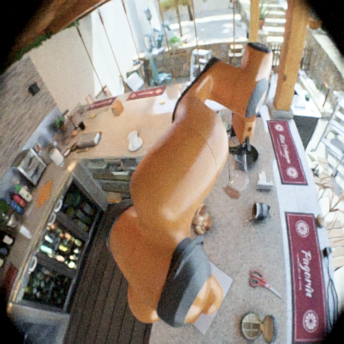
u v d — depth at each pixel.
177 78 4.310
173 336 0.685
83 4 1.544
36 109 1.813
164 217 0.183
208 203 1.030
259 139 1.206
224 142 0.228
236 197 1.000
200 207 0.980
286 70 1.009
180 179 0.184
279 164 1.036
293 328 0.556
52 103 2.062
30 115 1.733
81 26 2.360
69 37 2.167
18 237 1.306
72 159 1.739
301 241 0.745
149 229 0.208
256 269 0.754
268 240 0.811
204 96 0.355
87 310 1.664
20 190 1.439
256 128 1.277
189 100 0.274
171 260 0.187
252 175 1.053
